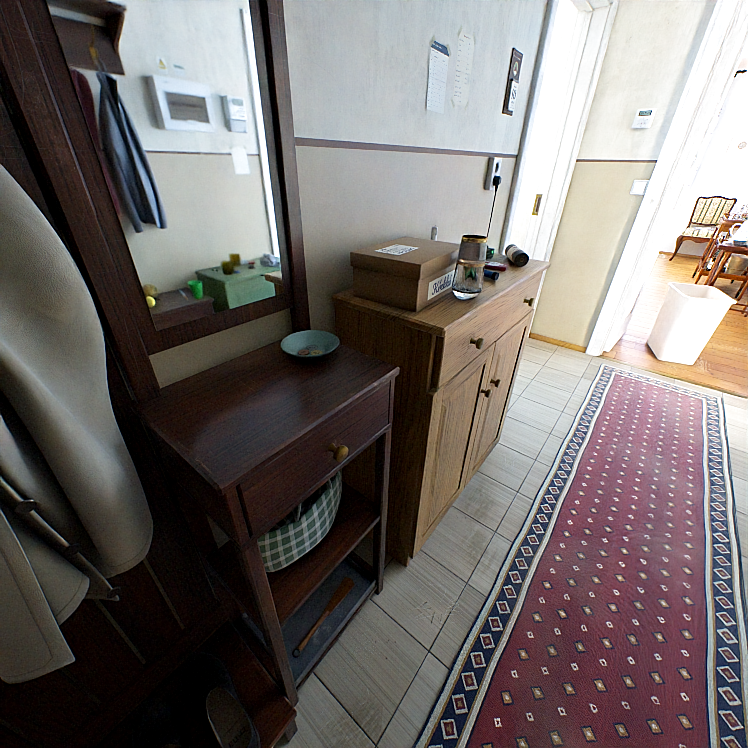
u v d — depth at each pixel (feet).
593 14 6.266
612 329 8.662
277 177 2.195
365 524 3.051
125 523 1.606
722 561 4.189
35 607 1.384
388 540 4.112
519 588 3.887
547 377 7.843
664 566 4.141
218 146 1.861
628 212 7.313
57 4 1.280
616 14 6.341
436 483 3.682
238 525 1.701
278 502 1.876
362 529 3.009
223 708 2.686
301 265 2.536
